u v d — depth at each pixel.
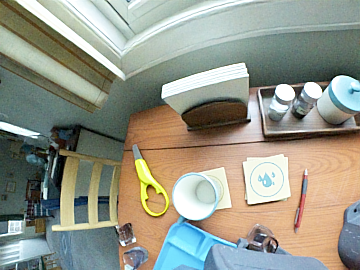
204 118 0.284
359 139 0.143
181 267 0.214
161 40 0.247
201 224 0.259
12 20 0.067
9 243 1.681
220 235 0.233
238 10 0.163
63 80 0.172
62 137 0.786
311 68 0.256
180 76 0.389
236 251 0.126
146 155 0.387
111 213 0.556
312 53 0.210
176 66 0.346
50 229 2.592
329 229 0.133
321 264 0.081
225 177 0.267
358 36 0.115
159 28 0.224
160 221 0.303
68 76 0.177
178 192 0.219
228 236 0.225
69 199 0.404
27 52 0.099
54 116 0.647
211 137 0.314
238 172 0.262
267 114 0.260
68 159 0.419
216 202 0.173
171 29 0.220
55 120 0.716
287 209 0.191
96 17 0.185
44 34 0.118
